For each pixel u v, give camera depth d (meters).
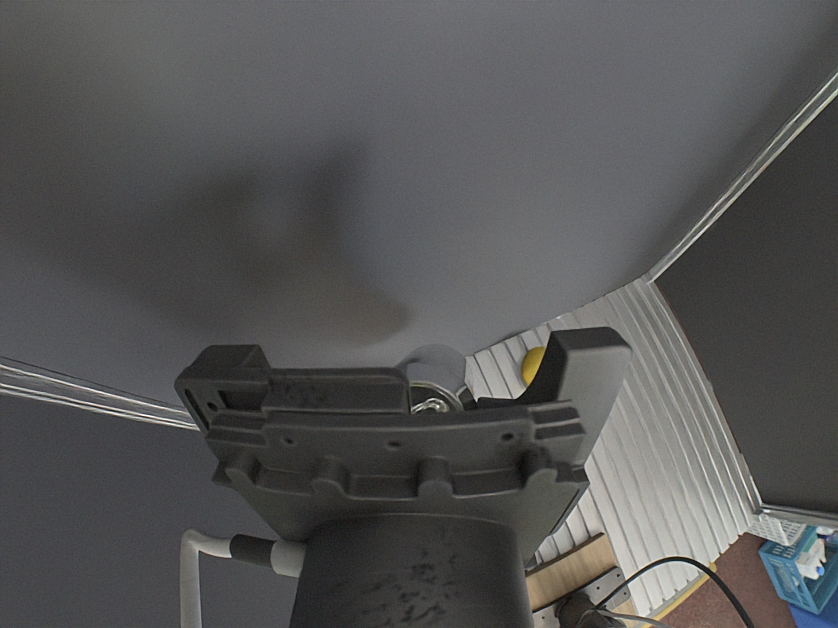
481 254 0.245
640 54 0.108
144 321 0.149
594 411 0.075
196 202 0.107
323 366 0.329
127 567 0.137
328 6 0.066
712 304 0.432
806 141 0.195
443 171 0.153
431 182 0.157
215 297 0.164
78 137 0.058
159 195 0.094
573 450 0.055
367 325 0.281
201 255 0.133
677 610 0.728
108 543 0.133
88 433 0.160
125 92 0.058
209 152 0.092
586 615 0.257
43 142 0.052
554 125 0.144
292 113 0.095
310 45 0.075
